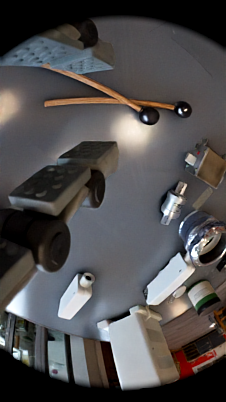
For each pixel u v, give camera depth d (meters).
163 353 0.272
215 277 0.393
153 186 0.242
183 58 0.164
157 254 0.300
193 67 0.172
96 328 0.405
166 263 0.316
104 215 0.247
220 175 0.220
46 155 0.198
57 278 0.287
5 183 0.200
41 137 0.187
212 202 0.275
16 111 0.164
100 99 0.171
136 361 0.242
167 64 0.168
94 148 0.065
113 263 0.290
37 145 0.190
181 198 0.224
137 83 0.178
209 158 0.205
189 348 4.077
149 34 0.141
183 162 0.234
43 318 0.350
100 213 0.245
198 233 0.227
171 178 0.241
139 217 0.259
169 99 0.192
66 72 0.138
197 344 3.729
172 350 3.880
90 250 0.270
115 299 0.342
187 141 0.221
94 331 0.415
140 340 0.287
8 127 0.170
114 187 0.232
